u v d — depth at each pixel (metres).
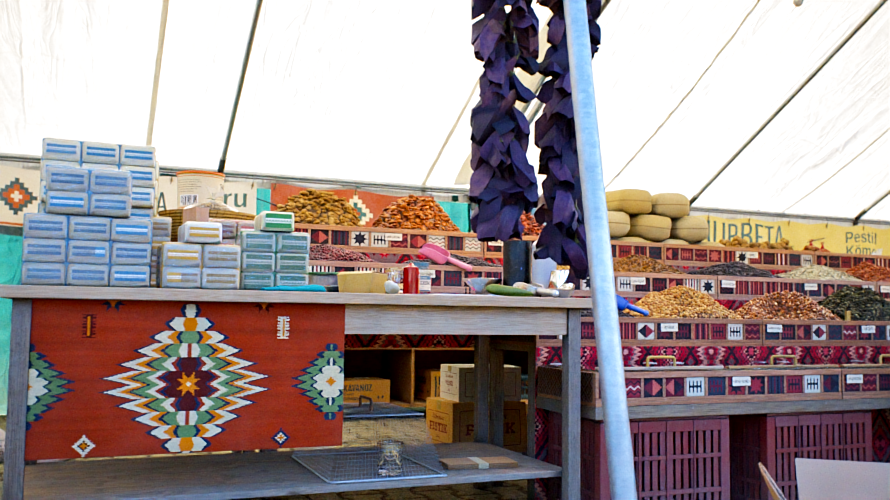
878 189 7.926
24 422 2.158
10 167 5.456
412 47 5.290
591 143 1.532
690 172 7.104
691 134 6.586
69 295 2.188
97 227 2.258
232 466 2.786
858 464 1.746
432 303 2.570
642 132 6.433
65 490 2.382
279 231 2.637
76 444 2.206
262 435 2.388
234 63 5.220
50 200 2.220
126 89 5.191
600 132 6.364
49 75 4.947
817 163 7.242
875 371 3.246
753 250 4.590
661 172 7.011
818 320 3.680
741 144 6.907
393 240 3.813
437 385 5.805
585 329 3.238
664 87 6.050
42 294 2.165
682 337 3.408
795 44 5.949
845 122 6.789
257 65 5.261
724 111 6.442
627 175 6.932
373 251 3.768
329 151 6.034
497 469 2.796
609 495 2.794
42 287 2.166
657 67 5.862
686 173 7.105
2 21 4.555
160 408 2.290
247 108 5.567
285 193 6.135
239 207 5.995
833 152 7.125
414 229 3.881
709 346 3.450
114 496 2.313
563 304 2.743
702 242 4.558
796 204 7.849
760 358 3.546
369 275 2.591
